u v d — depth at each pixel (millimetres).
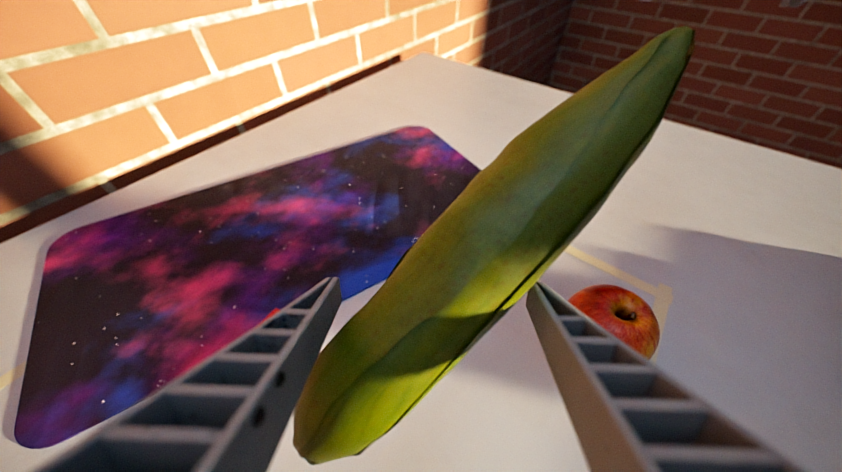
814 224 382
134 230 350
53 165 374
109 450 51
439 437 226
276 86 553
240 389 59
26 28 315
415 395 86
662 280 322
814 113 1409
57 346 262
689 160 469
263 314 285
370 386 81
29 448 215
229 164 439
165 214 368
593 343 72
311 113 542
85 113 376
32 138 351
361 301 299
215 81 472
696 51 1508
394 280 89
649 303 304
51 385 242
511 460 218
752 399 247
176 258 326
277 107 572
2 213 358
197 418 60
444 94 602
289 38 533
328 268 321
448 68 690
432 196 399
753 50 1400
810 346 278
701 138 512
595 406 59
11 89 324
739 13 1359
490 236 81
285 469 212
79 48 349
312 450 87
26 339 268
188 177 418
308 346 79
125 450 51
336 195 397
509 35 1221
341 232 355
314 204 385
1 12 300
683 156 476
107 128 398
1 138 333
